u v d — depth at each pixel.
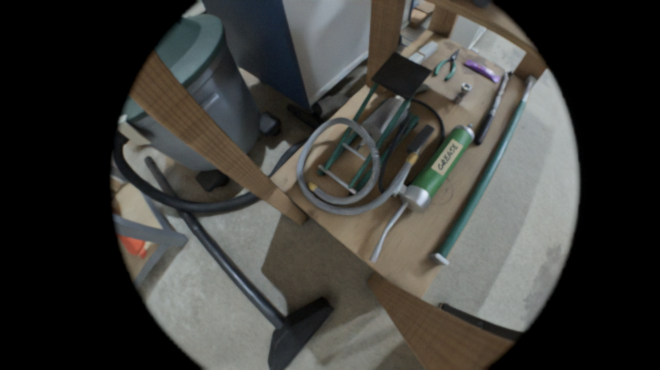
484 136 0.520
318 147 0.543
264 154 0.772
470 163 0.512
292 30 0.469
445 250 0.409
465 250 0.621
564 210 0.646
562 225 0.627
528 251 0.606
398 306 0.223
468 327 0.100
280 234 0.660
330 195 0.493
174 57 0.360
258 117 0.689
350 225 0.465
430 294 0.580
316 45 0.564
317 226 0.666
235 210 0.695
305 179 0.511
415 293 0.409
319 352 0.533
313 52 0.573
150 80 0.129
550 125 0.787
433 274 0.421
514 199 0.673
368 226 0.463
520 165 0.720
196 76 0.380
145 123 0.376
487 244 0.624
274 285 0.604
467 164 0.511
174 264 0.630
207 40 0.400
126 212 0.598
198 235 0.612
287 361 0.490
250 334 0.552
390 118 0.467
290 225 0.670
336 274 0.611
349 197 0.459
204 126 0.197
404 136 0.528
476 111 0.572
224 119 0.522
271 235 0.660
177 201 0.617
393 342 0.537
